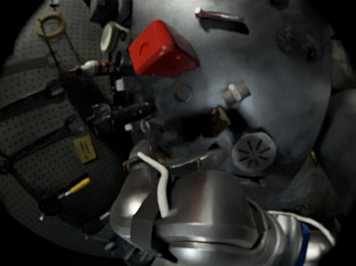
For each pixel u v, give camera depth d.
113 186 0.423
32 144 0.089
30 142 0.083
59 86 0.156
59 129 0.168
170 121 0.281
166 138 0.320
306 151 0.101
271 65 0.097
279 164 0.153
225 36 0.114
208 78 0.177
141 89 0.287
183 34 0.148
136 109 0.223
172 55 0.102
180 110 0.248
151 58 0.100
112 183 0.418
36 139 0.101
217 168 0.263
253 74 0.125
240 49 0.114
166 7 0.116
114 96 0.418
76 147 0.254
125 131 0.467
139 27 0.177
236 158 0.190
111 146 0.408
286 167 0.143
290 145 0.126
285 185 0.153
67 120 0.188
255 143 0.154
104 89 0.322
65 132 0.188
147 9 0.133
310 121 0.083
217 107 0.177
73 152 0.244
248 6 0.053
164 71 0.150
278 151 0.148
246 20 0.074
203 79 0.183
